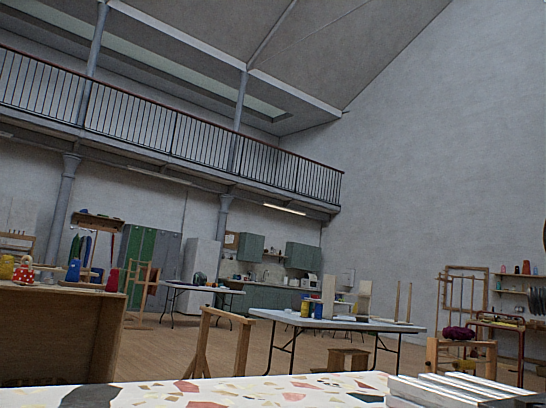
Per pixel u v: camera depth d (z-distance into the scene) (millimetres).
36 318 2959
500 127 8975
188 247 9842
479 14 9919
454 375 665
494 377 1988
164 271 9215
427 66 10829
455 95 10004
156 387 525
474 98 9594
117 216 9087
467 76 9848
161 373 4059
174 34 9739
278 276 11705
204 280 7782
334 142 13112
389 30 10991
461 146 9616
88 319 3168
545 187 8040
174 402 477
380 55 11615
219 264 10220
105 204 8945
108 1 8810
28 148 8111
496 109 9125
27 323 2924
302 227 12346
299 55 11084
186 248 9917
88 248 8199
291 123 14086
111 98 11884
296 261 11714
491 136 9095
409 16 10757
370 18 10580
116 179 9110
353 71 11898
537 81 8549
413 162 10588
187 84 12433
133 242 8826
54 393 454
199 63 10815
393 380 577
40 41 10752
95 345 3147
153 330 6617
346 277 11412
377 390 667
